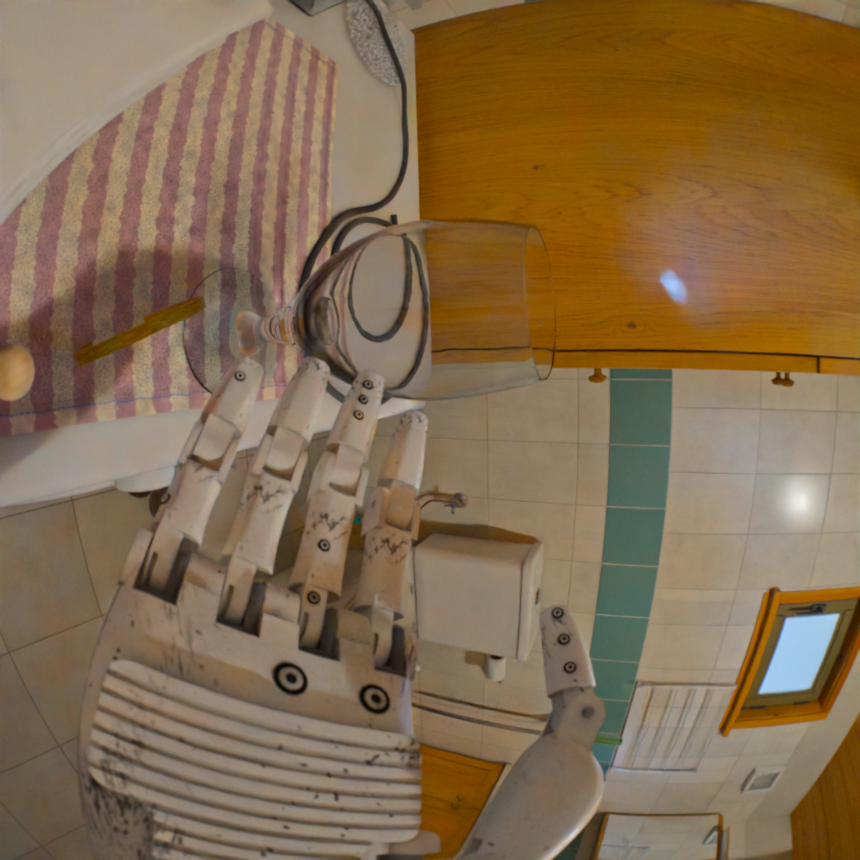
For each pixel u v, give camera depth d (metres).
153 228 0.191
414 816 0.070
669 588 1.284
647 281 0.418
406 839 0.065
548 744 0.088
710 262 0.384
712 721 1.214
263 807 0.057
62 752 0.588
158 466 0.211
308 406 0.137
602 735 1.421
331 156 0.322
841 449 0.980
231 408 0.121
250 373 0.130
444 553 1.421
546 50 0.413
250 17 0.078
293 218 0.291
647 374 1.259
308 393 0.139
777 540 1.106
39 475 0.145
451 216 0.500
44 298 0.140
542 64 0.419
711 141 0.355
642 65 0.368
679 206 0.388
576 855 1.265
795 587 1.074
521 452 1.461
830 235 0.310
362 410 0.149
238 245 0.249
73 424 0.160
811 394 1.021
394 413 0.442
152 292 0.197
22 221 0.121
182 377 0.219
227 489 1.252
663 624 1.299
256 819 0.054
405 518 0.141
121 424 0.189
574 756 0.084
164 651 0.070
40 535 0.699
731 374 1.141
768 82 0.298
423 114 0.495
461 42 0.455
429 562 1.437
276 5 0.232
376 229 0.399
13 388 0.063
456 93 0.472
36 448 0.144
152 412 0.202
